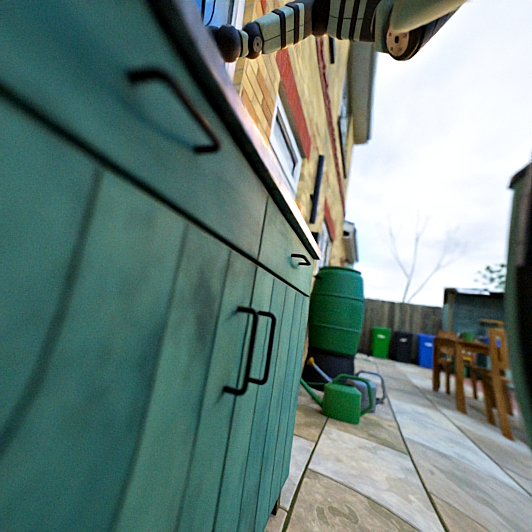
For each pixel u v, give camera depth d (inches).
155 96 10.73
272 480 31.09
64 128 7.96
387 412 94.62
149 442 12.14
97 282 9.11
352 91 206.33
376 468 54.29
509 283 15.27
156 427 12.45
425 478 56.74
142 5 10.24
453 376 278.87
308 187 111.13
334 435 65.41
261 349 24.23
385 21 27.00
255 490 25.94
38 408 8.05
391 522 42.25
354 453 58.15
